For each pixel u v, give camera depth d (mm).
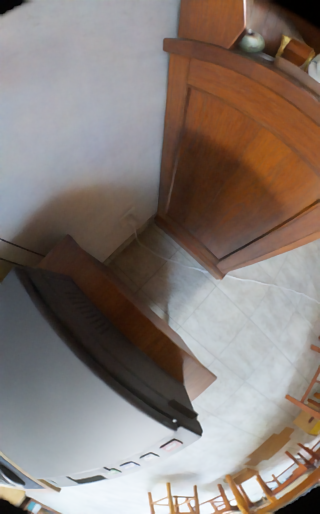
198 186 493
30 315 147
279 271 932
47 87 129
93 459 100
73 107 191
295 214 284
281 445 529
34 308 149
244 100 180
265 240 422
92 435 113
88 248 635
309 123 125
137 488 463
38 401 122
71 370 135
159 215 894
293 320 852
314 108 90
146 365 239
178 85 233
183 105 276
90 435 113
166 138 407
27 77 93
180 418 141
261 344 826
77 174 328
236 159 312
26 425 107
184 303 893
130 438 114
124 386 149
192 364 287
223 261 730
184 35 117
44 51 71
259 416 682
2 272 325
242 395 744
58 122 196
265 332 843
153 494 421
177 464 585
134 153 417
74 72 133
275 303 884
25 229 314
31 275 178
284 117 153
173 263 944
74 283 312
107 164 377
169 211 784
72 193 361
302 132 148
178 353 293
